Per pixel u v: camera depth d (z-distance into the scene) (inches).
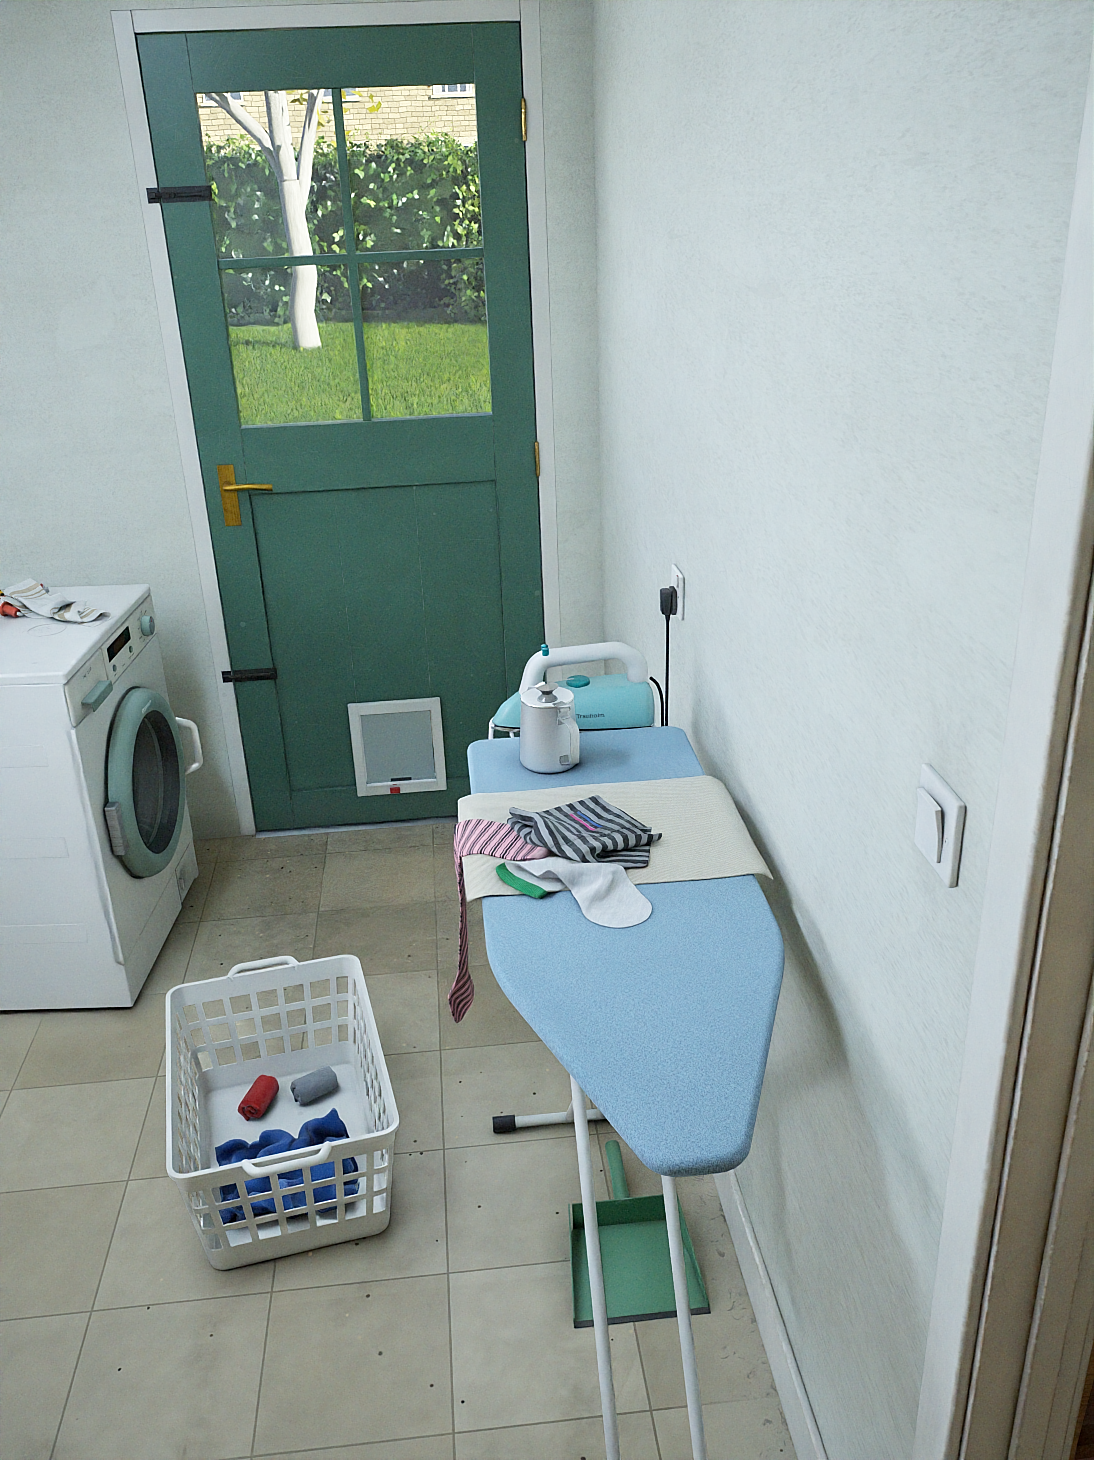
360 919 127.15
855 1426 62.42
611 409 119.55
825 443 55.54
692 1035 54.23
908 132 43.77
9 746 103.01
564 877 64.97
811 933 63.71
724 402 73.86
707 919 62.41
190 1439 75.53
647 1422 75.44
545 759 77.15
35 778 104.23
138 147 114.21
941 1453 48.56
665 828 70.81
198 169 115.43
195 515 128.46
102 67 111.34
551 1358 79.72
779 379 62.01
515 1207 91.35
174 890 126.79
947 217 41.09
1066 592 33.86
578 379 126.63
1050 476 34.24
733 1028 54.56
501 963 59.63
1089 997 38.97
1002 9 36.29
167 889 124.64
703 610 84.22
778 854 69.15
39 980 112.73
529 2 112.53
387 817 144.95
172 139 114.22
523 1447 74.27
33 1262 88.35
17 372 121.11
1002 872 39.16
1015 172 36.25
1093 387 31.69
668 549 95.37
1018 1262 43.72
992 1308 44.56
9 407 122.36
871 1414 59.56
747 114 64.22
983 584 40.44
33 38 109.93
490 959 60.40
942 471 43.02
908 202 44.23
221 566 130.91
